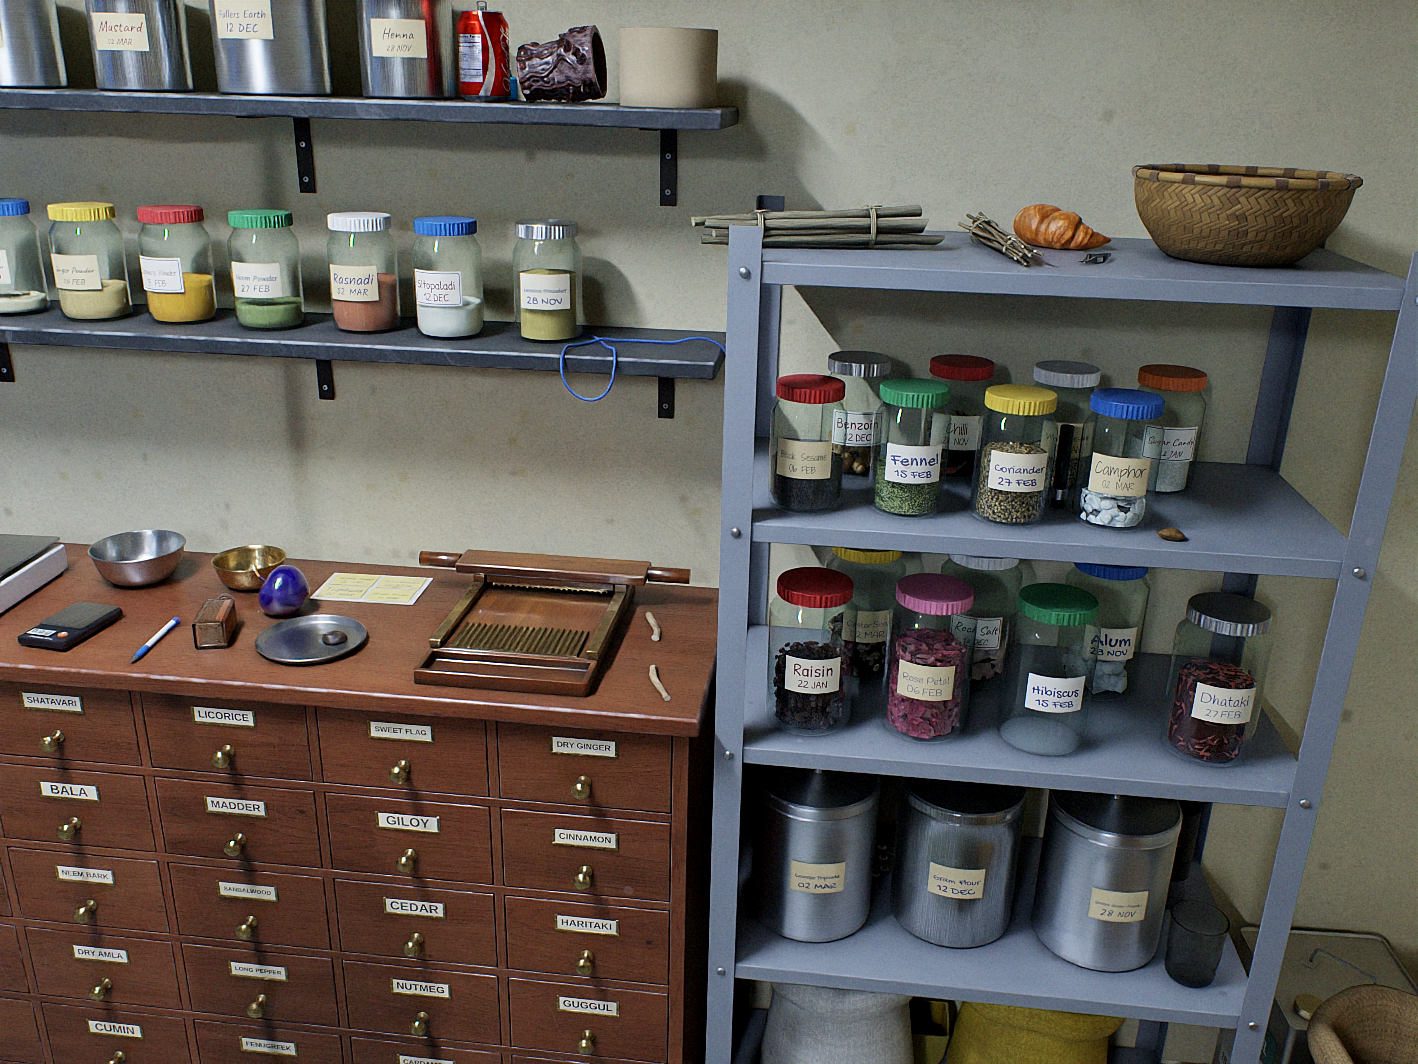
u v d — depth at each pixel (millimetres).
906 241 1511
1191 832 1837
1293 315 1716
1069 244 1552
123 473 2033
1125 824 1687
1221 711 1563
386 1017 1830
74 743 1719
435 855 1712
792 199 1747
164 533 1989
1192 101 1639
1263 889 2053
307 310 1893
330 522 2019
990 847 1727
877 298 1782
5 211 1749
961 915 1765
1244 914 2075
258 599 1807
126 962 1852
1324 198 1375
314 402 1946
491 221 1810
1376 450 1378
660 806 1638
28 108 1611
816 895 1759
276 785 1702
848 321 1799
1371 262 1684
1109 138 1668
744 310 1408
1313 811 1547
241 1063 1899
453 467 1957
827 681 1614
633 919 1710
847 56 1671
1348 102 1617
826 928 1782
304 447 1976
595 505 1951
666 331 1810
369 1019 1835
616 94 1725
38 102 1606
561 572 1857
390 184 1808
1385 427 1368
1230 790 1554
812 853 1734
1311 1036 1686
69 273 1734
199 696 1642
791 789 1749
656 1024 1772
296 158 1811
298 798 1706
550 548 1988
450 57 1616
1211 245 1429
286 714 1658
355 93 1768
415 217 1821
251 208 1846
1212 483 1701
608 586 1858
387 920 1764
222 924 1804
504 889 1719
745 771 2087
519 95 1741
